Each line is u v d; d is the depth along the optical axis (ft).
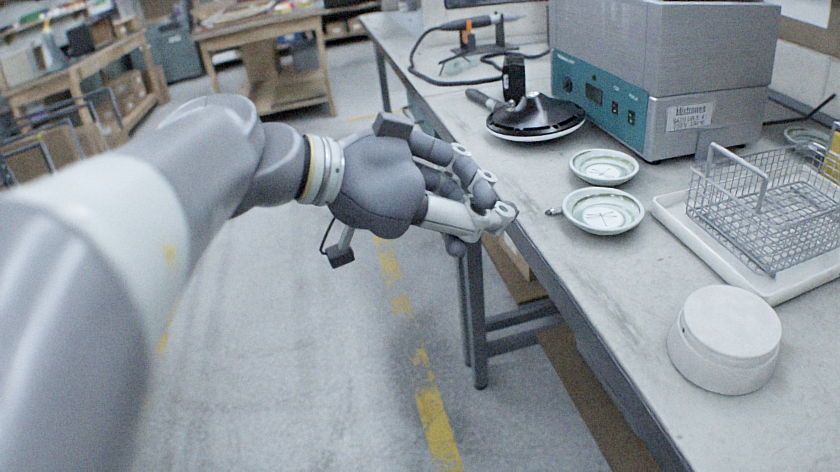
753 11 1.852
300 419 4.654
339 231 7.584
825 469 0.881
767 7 1.856
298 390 4.979
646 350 1.290
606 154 2.205
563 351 4.326
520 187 2.131
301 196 1.315
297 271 6.793
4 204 0.314
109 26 12.357
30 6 10.373
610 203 1.888
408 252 6.944
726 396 1.116
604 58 2.283
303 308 6.110
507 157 2.397
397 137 1.360
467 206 1.484
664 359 1.254
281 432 4.525
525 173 2.238
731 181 1.896
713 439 1.021
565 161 2.309
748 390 1.099
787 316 1.309
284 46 19.607
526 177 2.204
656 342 1.309
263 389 5.011
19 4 9.812
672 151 2.141
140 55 17.842
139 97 14.902
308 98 11.937
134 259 0.430
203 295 6.494
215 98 1.176
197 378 5.178
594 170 2.145
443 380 4.964
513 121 2.435
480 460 4.133
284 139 1.231
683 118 2.058
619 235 1.762
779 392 1.091
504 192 2.106
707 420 1.069
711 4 1.792
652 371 1.226
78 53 11.042
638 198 1.969
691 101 2.022
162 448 4.353
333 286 6.441
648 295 1.476
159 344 5.685
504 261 5.538
